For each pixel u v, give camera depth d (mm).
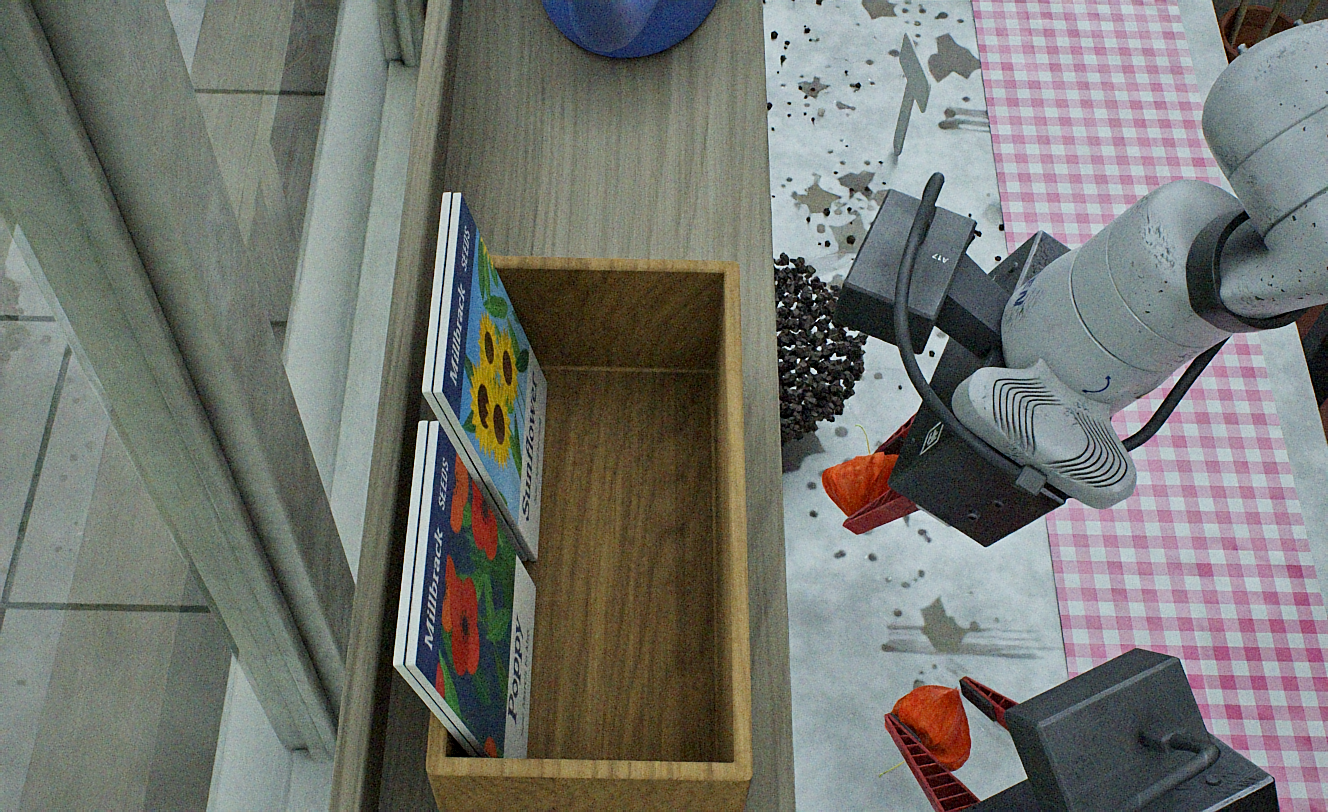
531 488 599
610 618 587
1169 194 633
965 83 1200
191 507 735
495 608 533
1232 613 961
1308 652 947
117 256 550
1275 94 554
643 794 497
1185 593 967
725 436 564
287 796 1004
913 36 1226
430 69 699
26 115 503
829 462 1016
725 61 752
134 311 578
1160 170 1153
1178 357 654
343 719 534
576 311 614
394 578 579
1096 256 655
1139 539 987
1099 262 652
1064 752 584
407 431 605
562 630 585
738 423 553
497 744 521
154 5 518
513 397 585
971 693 798
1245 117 563
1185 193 633
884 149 1162
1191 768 546
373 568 565
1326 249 552
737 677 502
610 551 603
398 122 1317
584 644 582
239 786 1048
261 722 1072
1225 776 643
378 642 550
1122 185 1145
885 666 940
